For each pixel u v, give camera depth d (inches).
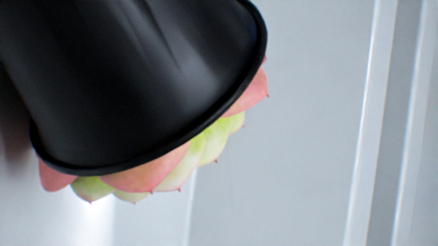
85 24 16.58
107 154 17.78
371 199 25.96
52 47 16.81
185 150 17.99
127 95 17.20
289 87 25.26
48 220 20.92
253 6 19.33
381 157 27.86
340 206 25.09
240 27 18.37
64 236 21.38
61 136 18.05
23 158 20.14
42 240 20.81
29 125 20.20
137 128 17.50
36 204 20.57
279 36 25.32
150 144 17.57
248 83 17.90
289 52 25.30
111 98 17.21
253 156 25.19
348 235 25.09
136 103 17.29
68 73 17.04
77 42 16.72
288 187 25.14
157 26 16.98
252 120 25.24
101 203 22.32
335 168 25.14
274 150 25.19
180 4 17.18
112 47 16.82
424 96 28.36
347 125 25.18
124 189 17.88
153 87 17.24
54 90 17.34
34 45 16.88
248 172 25.18
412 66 27.80
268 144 25.20
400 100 27.83
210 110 17.65
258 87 18.26
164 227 24.40
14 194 20.01
